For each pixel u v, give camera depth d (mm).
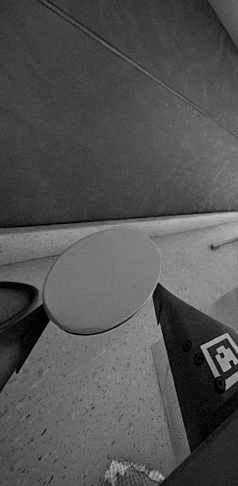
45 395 108
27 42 112
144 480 91
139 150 208
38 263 182
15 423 96
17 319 133
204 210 405
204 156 293
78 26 123
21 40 110
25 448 91
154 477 95
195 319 81
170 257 274
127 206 246
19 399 103
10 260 168
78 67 134
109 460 97
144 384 131
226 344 68
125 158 202
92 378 123
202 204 383
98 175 193
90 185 193
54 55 123
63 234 189
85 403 112
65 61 128
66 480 87
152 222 279
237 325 209
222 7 166
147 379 134
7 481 82
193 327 75
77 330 68
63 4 113
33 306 144
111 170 199
